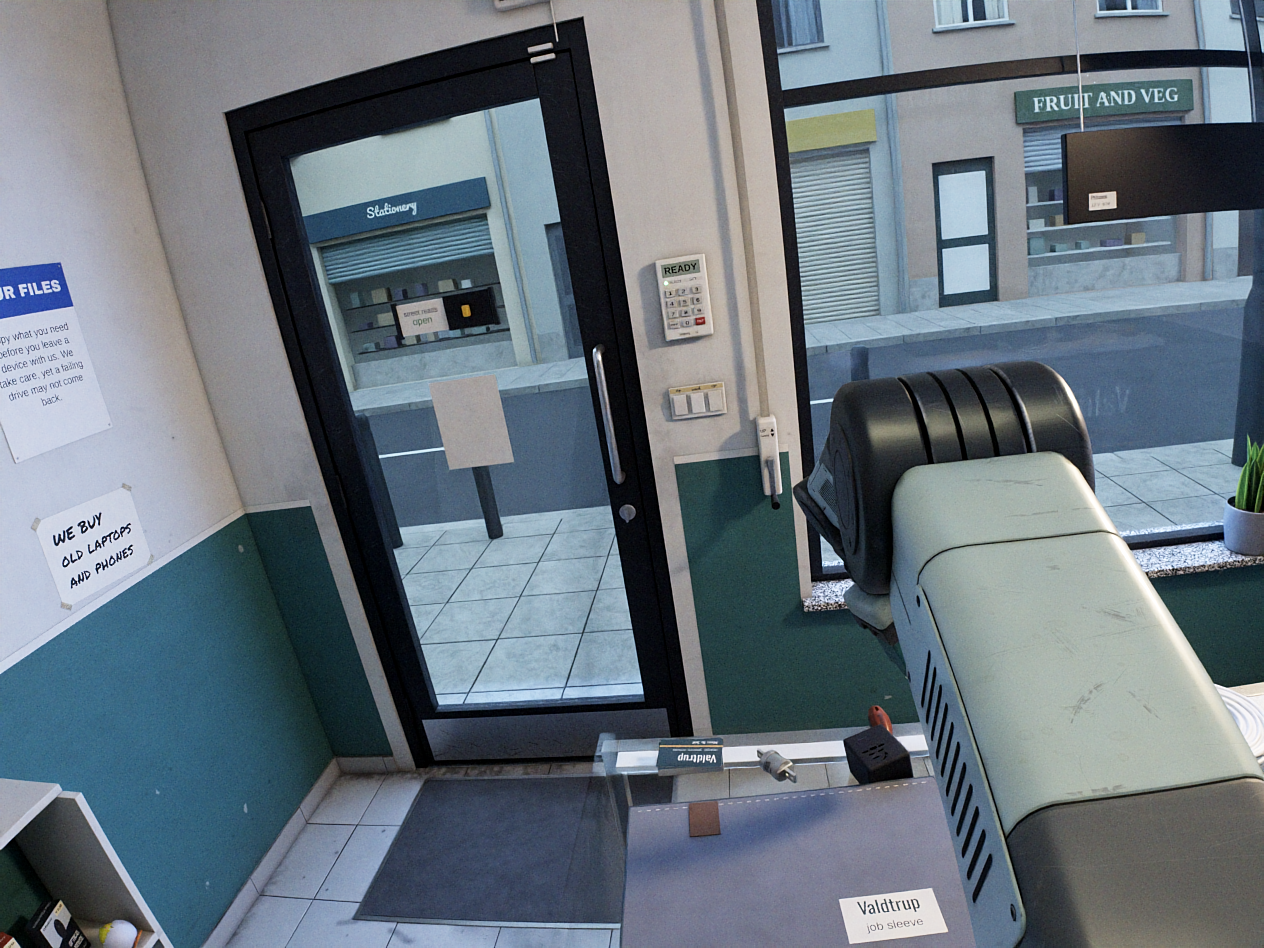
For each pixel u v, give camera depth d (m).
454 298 1.872
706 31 1.560
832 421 0.342
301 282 1.905
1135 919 0.138
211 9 1.660
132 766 1.612
